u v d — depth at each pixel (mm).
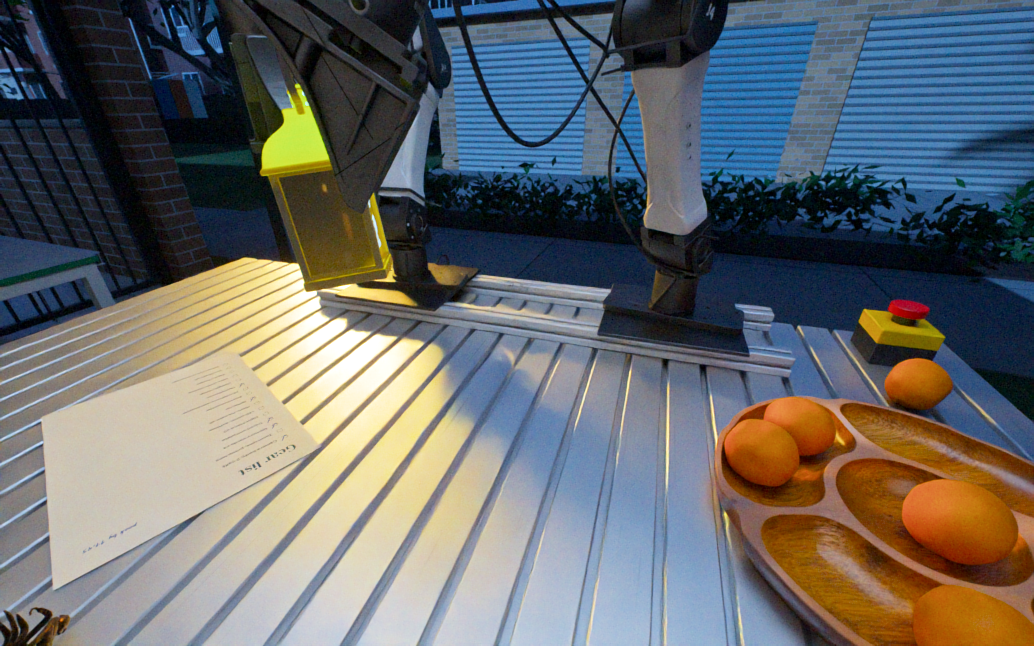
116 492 401
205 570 333
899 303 569
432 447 450
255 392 540
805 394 523
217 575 329
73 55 2355
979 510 292
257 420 491
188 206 2912
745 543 319
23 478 419
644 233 576
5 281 1212
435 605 307
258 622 298
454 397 536
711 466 437
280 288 861
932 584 288
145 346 651
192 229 2960
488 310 682
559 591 315
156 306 784
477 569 331
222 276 922
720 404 508
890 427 444
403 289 747
